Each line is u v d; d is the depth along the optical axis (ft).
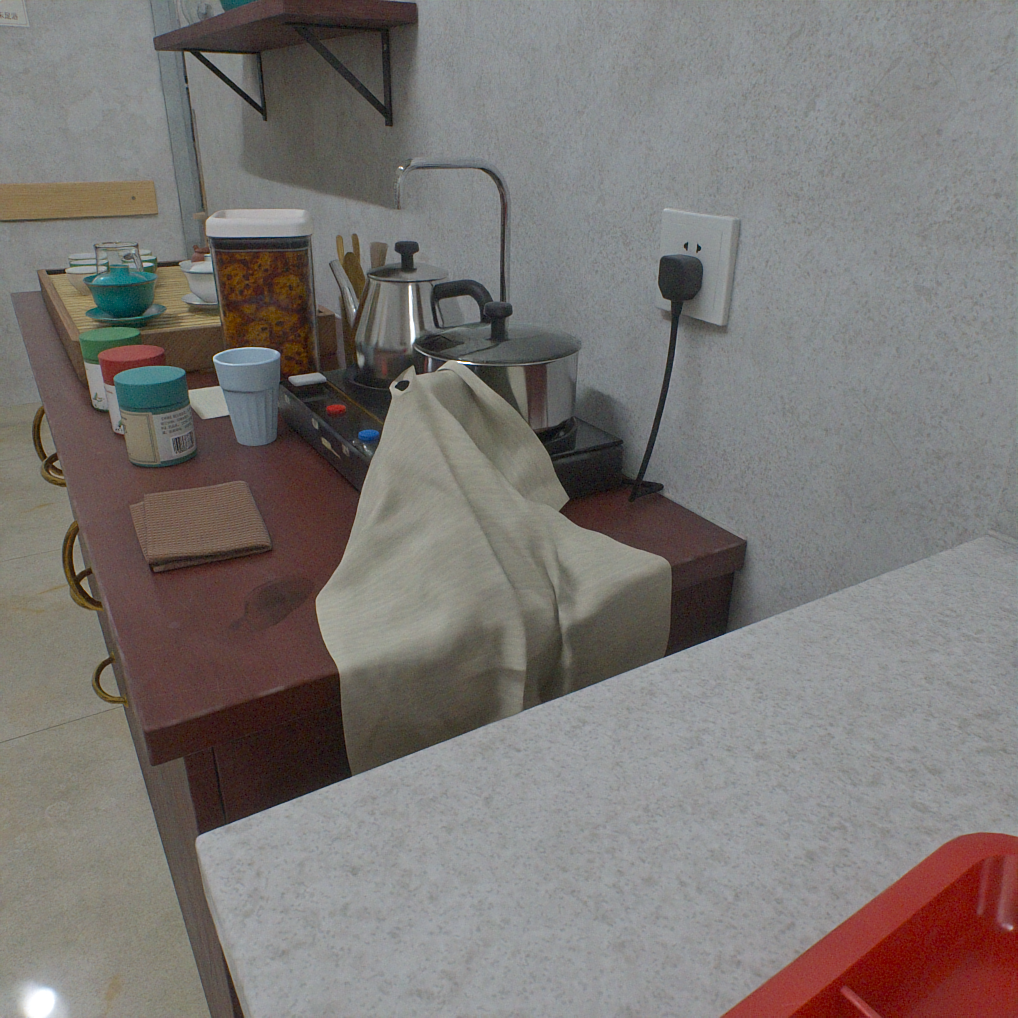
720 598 2.486
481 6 3.006
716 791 1.052
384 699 1.892
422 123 3.570
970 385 1.748
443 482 2.014
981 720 1.184
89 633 6.305
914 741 1.142
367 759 1.934
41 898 4.183
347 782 1.058
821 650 1.335
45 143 9.512
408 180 3.797
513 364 2.362
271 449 2.994
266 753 1.838
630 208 2.544
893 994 0.783
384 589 2.026
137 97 9.805
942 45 1.653
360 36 3.915
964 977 0.813
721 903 0.902
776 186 2.065
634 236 2.555
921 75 1.701
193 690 1.742
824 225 1.971
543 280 3.029
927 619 1.422
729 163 2.177
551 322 3.041
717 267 2.248
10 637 6.244
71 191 9.756
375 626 1.938
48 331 4.540
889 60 1.752
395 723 1.931
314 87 4.540
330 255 4.868
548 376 2.432
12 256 9.748
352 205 4.425
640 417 2.713
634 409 2.731
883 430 1.949
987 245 1.659
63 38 9.244
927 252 1.768
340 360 4.085
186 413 2.840
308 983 0.813
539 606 2.060
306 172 4.925
